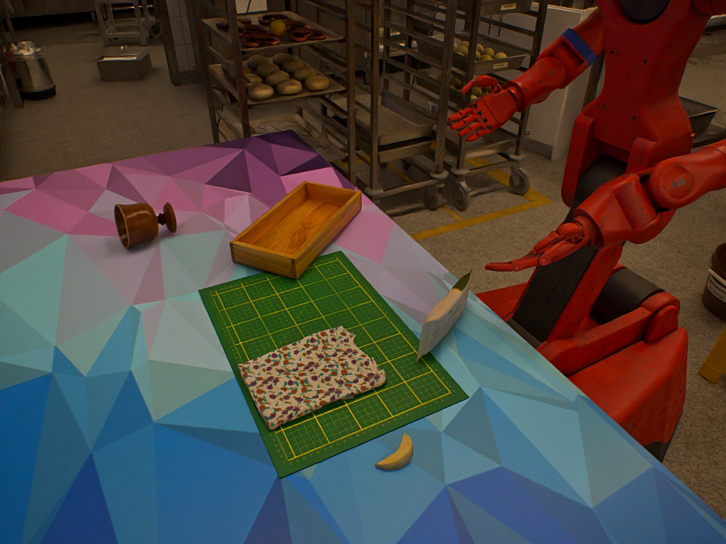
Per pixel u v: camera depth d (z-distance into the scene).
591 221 0.907
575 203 1.239
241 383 0.844
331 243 1.178
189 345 0.918
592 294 1.258
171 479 0.710
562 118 3.089
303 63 2.464
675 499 0.684
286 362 0.865
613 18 1.008
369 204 1.321
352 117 2.201
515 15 3.042
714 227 2.601
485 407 0.806
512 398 0.820
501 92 1.251
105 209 1.306
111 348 0.912
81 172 1.476
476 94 2.668
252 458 0.736
